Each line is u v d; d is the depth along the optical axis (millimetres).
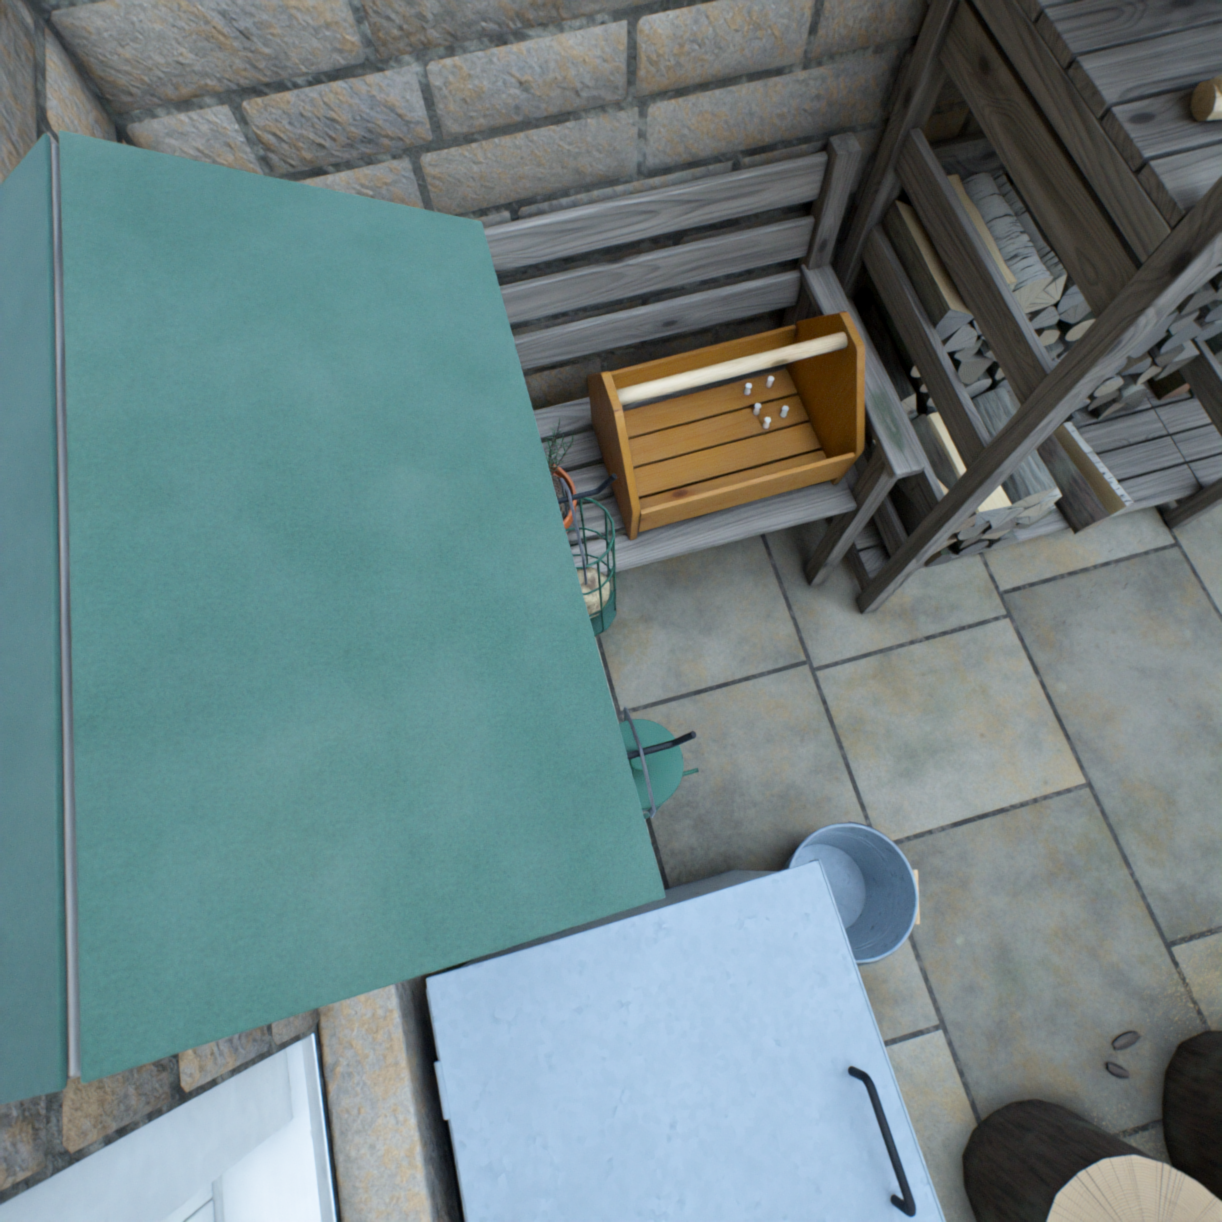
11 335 320
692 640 1835
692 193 1226
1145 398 1897
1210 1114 1377
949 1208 1436
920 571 1881
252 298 351
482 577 344
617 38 997
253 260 360
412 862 278
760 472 1466
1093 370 936
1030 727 1744
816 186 1279
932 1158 1464
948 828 1675
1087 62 841
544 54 991
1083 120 854
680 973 922
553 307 1359
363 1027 838
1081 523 1748
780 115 1175
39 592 268
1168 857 1641
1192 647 1799
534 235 1219
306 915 255
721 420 1508
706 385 1572
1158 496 1803
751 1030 910
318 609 303
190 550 289
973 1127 1479
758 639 1832
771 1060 901
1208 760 1708
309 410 339
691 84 1088
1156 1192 1191
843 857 1645
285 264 368
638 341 1487
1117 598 1845
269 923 249
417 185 1123
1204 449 1843
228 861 251
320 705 287
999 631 1824
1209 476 1818
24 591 274
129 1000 224
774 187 1258
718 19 1009
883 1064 918
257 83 934
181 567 285
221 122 963
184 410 312
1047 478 1478
